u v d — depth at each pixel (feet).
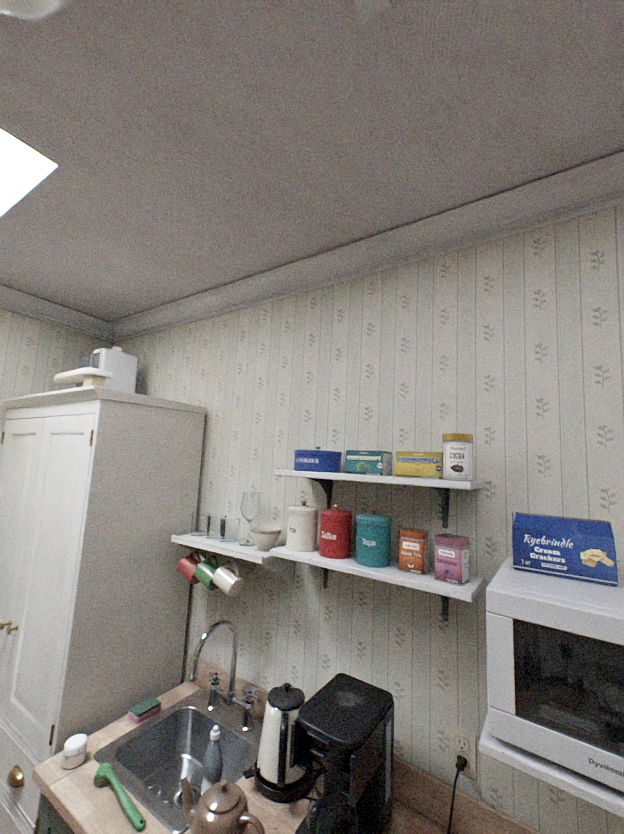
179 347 6.618
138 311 7.002
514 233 3.716
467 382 3.802
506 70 2.548
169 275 5.563
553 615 2.143
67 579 4.409
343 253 4.662
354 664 4.087
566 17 2.256
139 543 4.914
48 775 3.659
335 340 4.774
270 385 5.297
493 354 3.699
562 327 3.406
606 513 3.069
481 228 3.863
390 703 3.340
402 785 3.549
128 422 4.827
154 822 3.236
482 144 3.108
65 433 4.970
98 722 4.452
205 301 6.188
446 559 3.239
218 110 2.925
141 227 4.445
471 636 3.495
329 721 3.023
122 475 4.744
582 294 3.356
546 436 3.365
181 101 2.872
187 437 5.588
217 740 3.999
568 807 2.986
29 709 4.530
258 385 5.428
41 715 4.337
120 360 6.459
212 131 3.110
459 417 3.801
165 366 6.781
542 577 2.656
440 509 3.789
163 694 4.931
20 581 5.082
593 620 2.045
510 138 3.045
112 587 4.611
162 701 4.791
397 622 3.886
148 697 4.694
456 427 3.805
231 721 4.473
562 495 3.245
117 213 4.218
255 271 5.310
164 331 6.940
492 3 2.202
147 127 3.111
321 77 2.642
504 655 2.249
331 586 4.359
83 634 4.327
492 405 3.644
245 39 2.438
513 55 2.459
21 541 5.230
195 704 4.748
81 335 7.405
